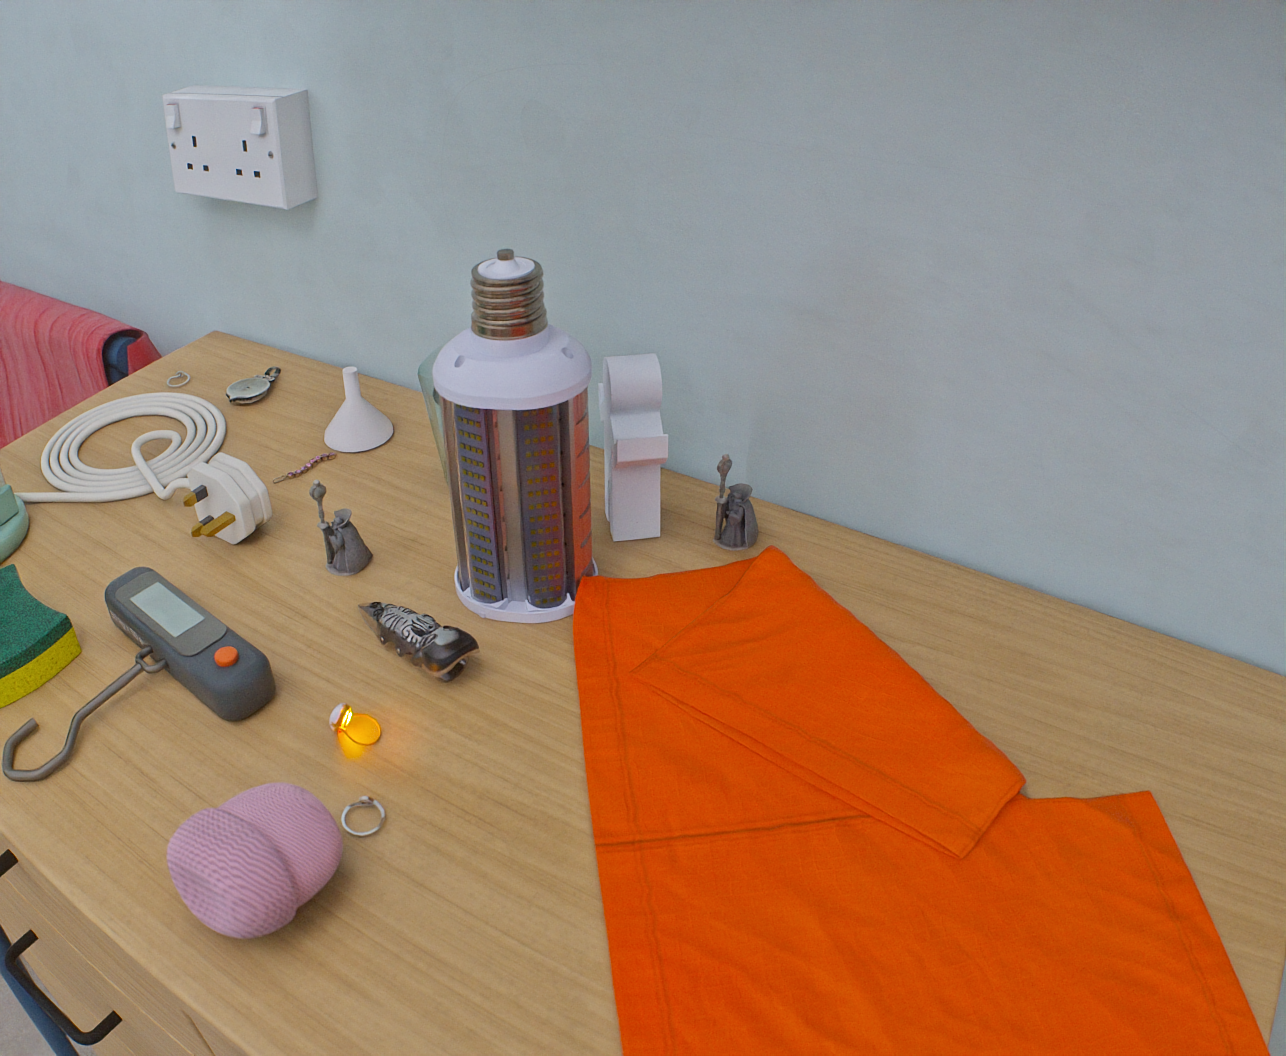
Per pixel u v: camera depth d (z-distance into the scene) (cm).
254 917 37.5
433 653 51.8
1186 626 56.4
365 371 83.7
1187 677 53.1
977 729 50.7
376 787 47.8
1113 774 47.7
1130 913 40.7
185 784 47.4
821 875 43.5
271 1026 37.1
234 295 88.4
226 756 49.0
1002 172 50.1
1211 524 52.7
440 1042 37.1
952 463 60.2
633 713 51.7
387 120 69.6
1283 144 41.2
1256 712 50.5
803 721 50.9
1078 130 46.8
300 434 74.5
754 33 53.2
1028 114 47.8
